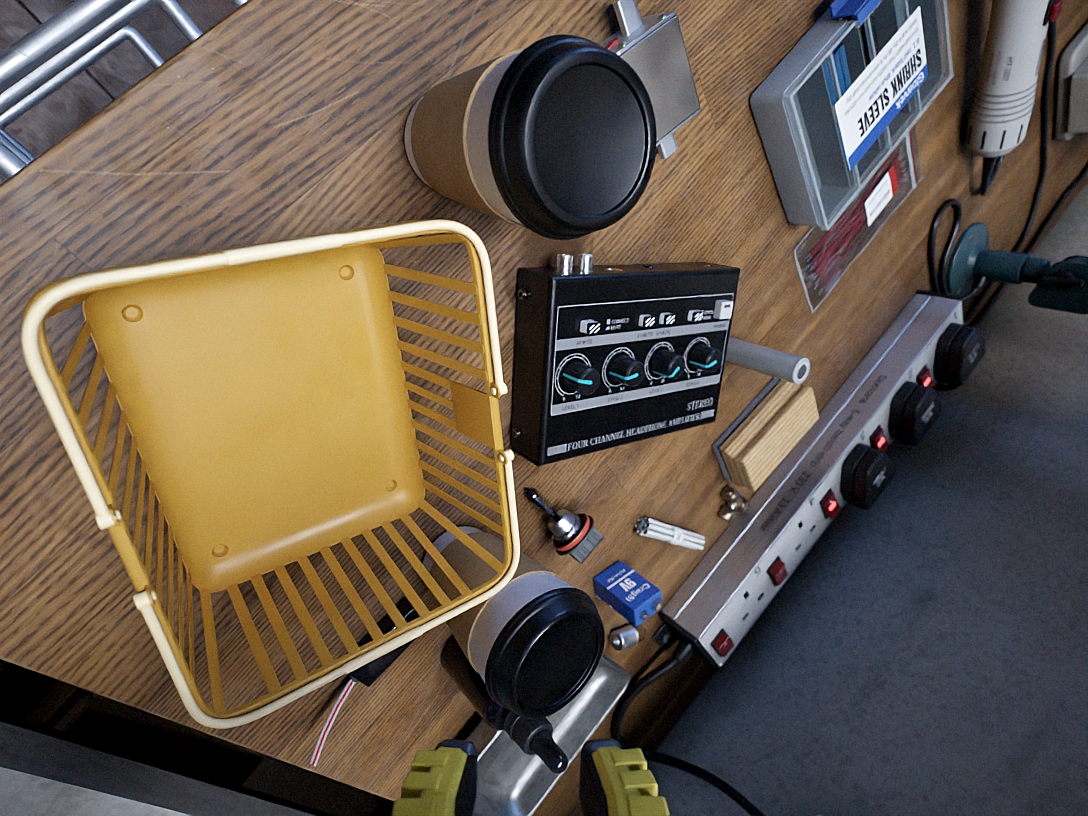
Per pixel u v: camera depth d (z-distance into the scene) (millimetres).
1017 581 563
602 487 439
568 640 301
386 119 274
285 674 337
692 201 399
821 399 579
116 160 225
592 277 331
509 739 449
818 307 525
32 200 215
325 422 300
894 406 567
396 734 400
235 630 312
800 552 562
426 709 408
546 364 332
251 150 248
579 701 484
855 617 608
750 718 595
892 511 655
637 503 468
